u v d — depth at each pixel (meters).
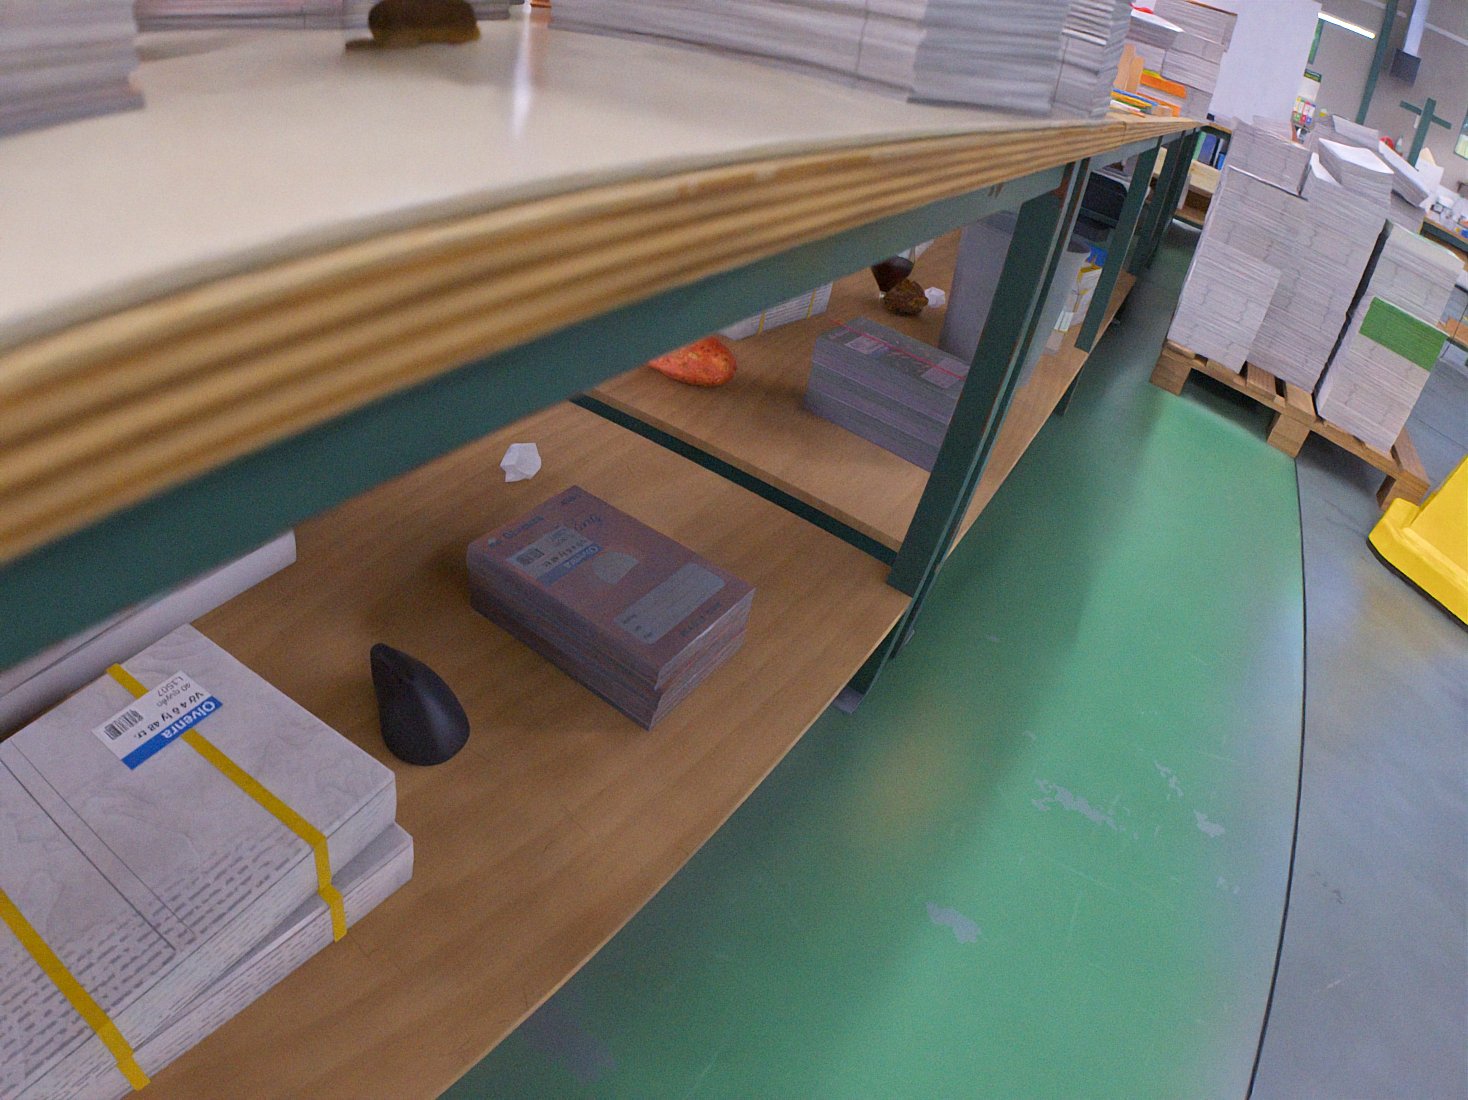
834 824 0.905
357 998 0.593
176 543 0.167
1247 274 1.624
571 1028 0.738
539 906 0.653
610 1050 0.720
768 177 0.177
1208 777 0.909
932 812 0.908
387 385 0.130
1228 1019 0.647
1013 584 1.238
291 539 0.961
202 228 0.110
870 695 1.058
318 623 0.907
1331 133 1.544
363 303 0.118
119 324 0.097
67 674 0.807
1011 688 1.059
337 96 0.205
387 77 0.237
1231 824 0.844
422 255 0.122
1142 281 2.833
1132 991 0.698
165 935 0.507
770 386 1.358
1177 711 1.007
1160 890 0.788
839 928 0.803
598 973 0.782
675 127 0.181
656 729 0.794
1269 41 3.441
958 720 1.018
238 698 0.665
